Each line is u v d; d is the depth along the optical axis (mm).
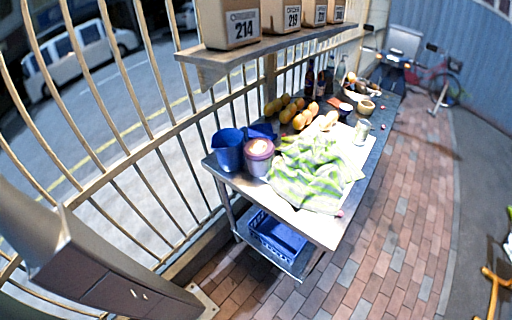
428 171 1848
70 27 301
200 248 1182
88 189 528
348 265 1279
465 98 2828
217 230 1268
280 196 680
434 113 2664
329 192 656
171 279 1046
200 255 1205
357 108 1057
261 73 1041
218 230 1270
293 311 1095
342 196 641
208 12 456
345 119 999
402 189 1709
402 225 1454
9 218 176
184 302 820
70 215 359
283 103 1066
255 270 1297
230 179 740
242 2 459
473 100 2709
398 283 1134
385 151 2092
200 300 1137
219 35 488
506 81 1929
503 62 1805
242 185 719
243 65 875
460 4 1880
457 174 1785
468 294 914
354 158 793
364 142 825
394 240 1367
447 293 984
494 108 2402
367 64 3067
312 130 932
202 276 1268
